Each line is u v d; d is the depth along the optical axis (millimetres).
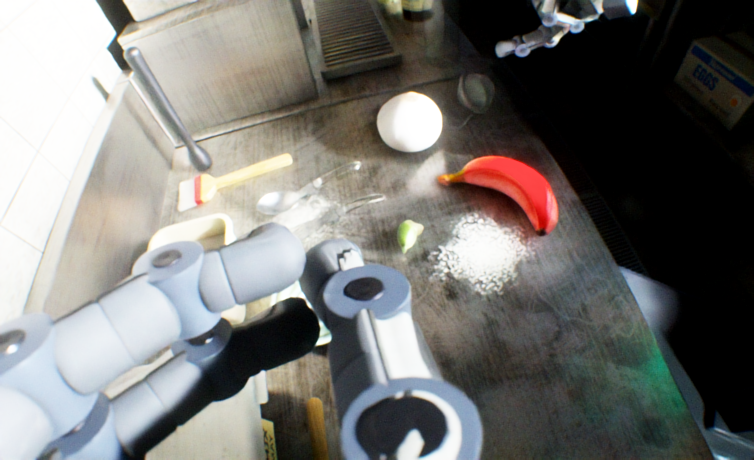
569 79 1796
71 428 55
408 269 420
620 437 284
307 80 593
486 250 419
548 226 404
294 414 344
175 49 497
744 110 1088
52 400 52
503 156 497
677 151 1433
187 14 460
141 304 65
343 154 538
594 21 1826
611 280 374
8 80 305
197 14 464
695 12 1248
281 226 88
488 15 2274
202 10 462
